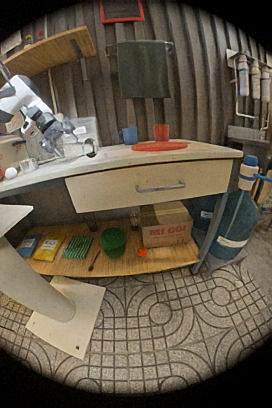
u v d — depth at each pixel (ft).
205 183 1.139
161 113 2.326
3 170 1.419
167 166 1.040
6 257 0.889
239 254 1.965
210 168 1.063
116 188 1.115
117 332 1.471
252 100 2.010
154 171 1.057
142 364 0.969
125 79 1.662
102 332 1.471
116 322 1.636
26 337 1.150
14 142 1.428
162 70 1.597
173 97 2.152
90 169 1.000
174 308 1.739
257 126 2.362
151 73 1.628
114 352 1.163
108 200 1.170
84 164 1.001
